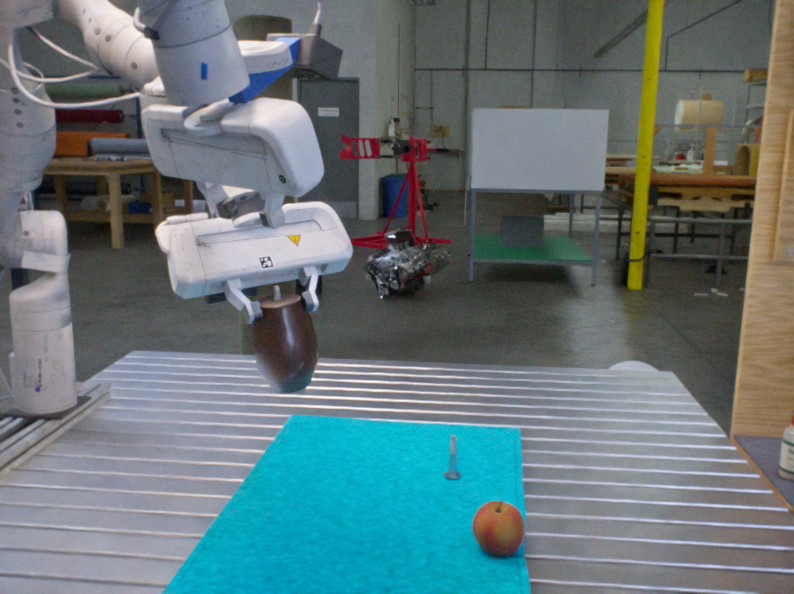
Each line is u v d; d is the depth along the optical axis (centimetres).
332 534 98.5
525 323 537.6
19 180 115.5
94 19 95.1
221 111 71.8
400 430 133.4
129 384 156.9
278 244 85.4
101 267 733.8
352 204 1166.9
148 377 161.5
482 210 1337.8
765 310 141.3
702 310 585.6
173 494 110.0
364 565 91.6
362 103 1132.9
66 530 100.4
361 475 115.7
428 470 117.7
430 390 155.7
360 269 741.9
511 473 117.0
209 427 134.7
